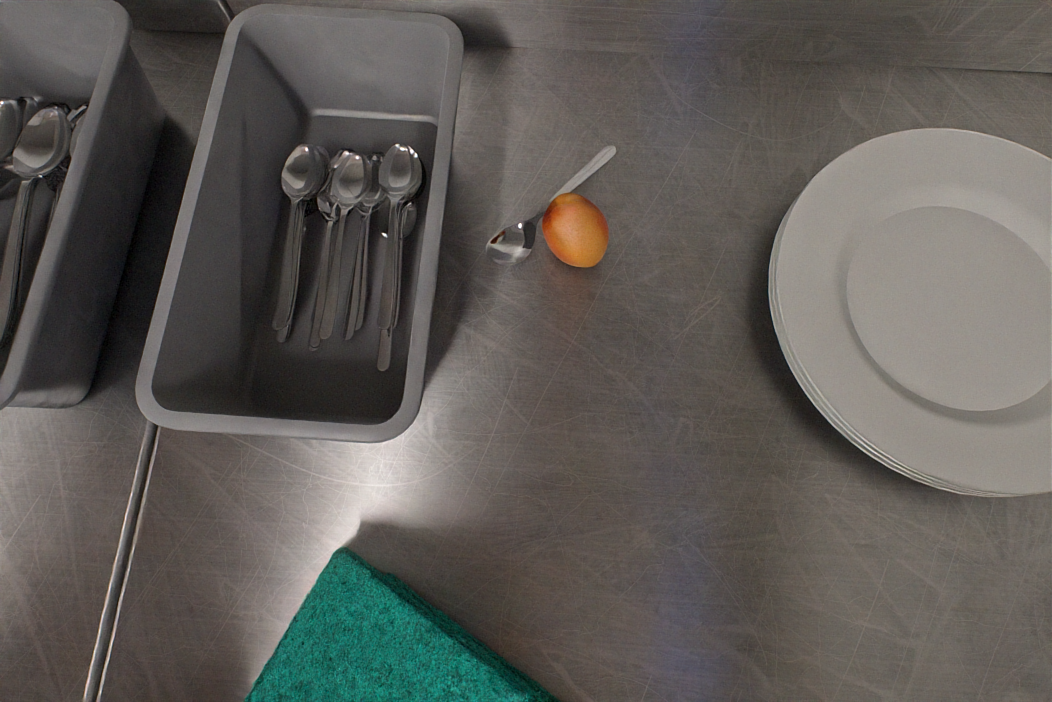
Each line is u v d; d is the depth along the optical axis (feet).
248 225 1.437
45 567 1.336
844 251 1.451
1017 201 1.478
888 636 1.301
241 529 1.359
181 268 1.221
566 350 1.478
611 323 1.497
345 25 1.409
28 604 1.315
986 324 1.426
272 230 1.537
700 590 1.326
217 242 1.328
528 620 1.308
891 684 1.275
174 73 1.701
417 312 1.193
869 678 1.278
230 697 1.266
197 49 1.725
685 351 1.478
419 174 1.556
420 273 1.216
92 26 1.447
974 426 1.326
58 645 1.292
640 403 1.441
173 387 1.207
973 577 1.335
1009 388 1.383
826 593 1.325
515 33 1.673
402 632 1.127
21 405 1.266
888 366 1.397
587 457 1.406
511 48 1.728
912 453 1.295
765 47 1.671
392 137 1.637
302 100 1.617
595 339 1.486
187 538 1.354
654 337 1.487
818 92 1.688
